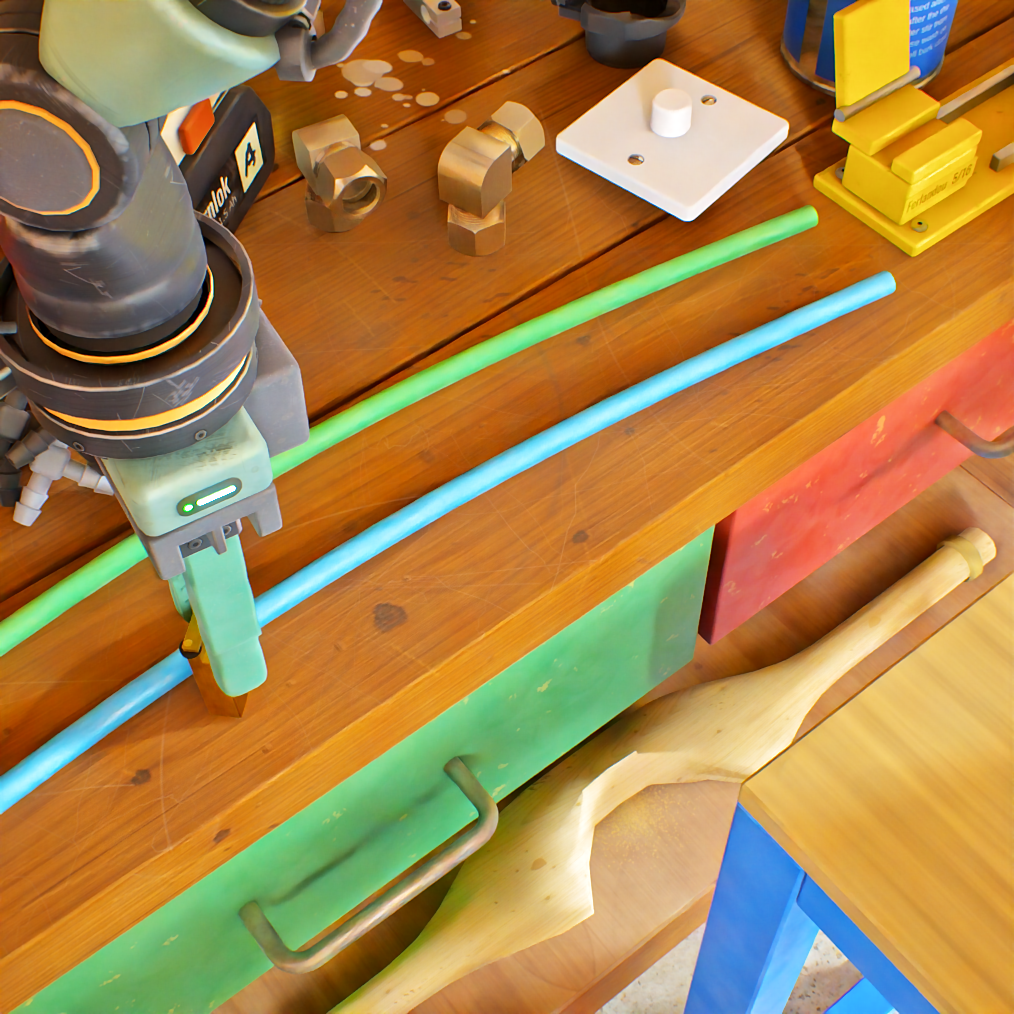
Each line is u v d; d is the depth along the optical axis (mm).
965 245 677
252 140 687
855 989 1220
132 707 529
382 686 542
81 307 339
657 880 1219
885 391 652
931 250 676
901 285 663
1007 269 667
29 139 294
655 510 588
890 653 1347
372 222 697
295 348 647
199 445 378
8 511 596
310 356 644
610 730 1277
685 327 650
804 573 781
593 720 721
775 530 710
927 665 582
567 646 639
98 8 272
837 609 1378
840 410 633
